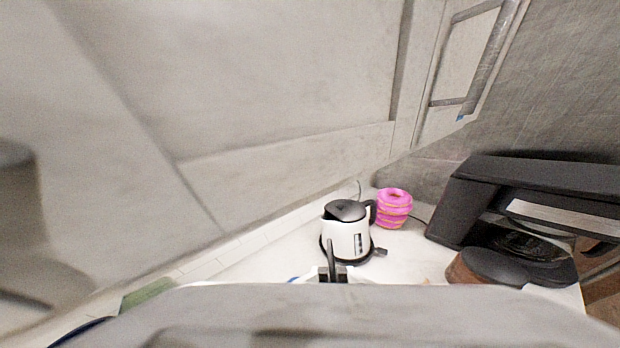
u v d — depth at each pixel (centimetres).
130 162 5.2
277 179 9.2
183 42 5.4
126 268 6.2
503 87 39.8
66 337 25.4
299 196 11.0
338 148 11.6
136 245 6.1
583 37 30.2
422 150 60.7
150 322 6.4
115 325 5.9
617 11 27.2
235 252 47.8
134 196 5.6
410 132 18.9
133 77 5.0
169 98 5.7
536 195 28.2
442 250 45.9
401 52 12.7
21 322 5.0
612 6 27.3
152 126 5.7
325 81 9.6
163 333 6.1
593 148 34.8
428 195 67.4
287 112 8.8
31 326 6.6
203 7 5.4
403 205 47.5
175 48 5.4
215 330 6.1
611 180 25.9
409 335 5.4
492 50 13.9
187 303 7.7
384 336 5.4
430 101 19.0
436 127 24.7
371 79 12.1
